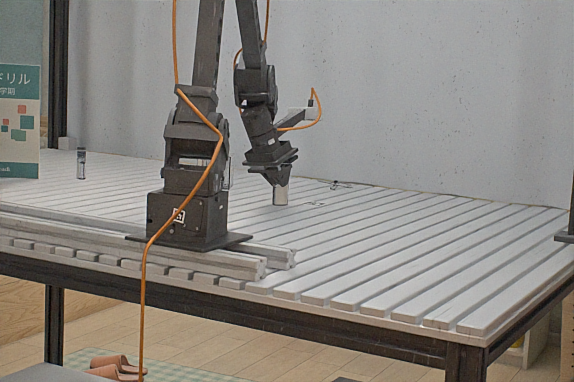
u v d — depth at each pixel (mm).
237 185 2199
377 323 1187
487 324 1138
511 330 1295
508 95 2125
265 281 1294
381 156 2307
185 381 3367
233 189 2144
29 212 1593
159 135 2617
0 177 2130
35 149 2129
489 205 2092
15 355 3565
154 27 2591
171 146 1389
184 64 2560
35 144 2127
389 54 2267
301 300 1238
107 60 2688
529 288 1333
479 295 1278
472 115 2189
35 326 3831
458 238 1695
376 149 2314
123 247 1397
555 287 1432
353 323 1215
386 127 2291
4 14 4863
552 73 2097
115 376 3293
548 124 2113
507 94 2126
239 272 1295
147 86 2617
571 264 1541
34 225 1472
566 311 3007
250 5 1677
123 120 2677
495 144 2156
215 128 1368
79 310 4076
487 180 2178
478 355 1138
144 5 2595
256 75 1809
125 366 3456
